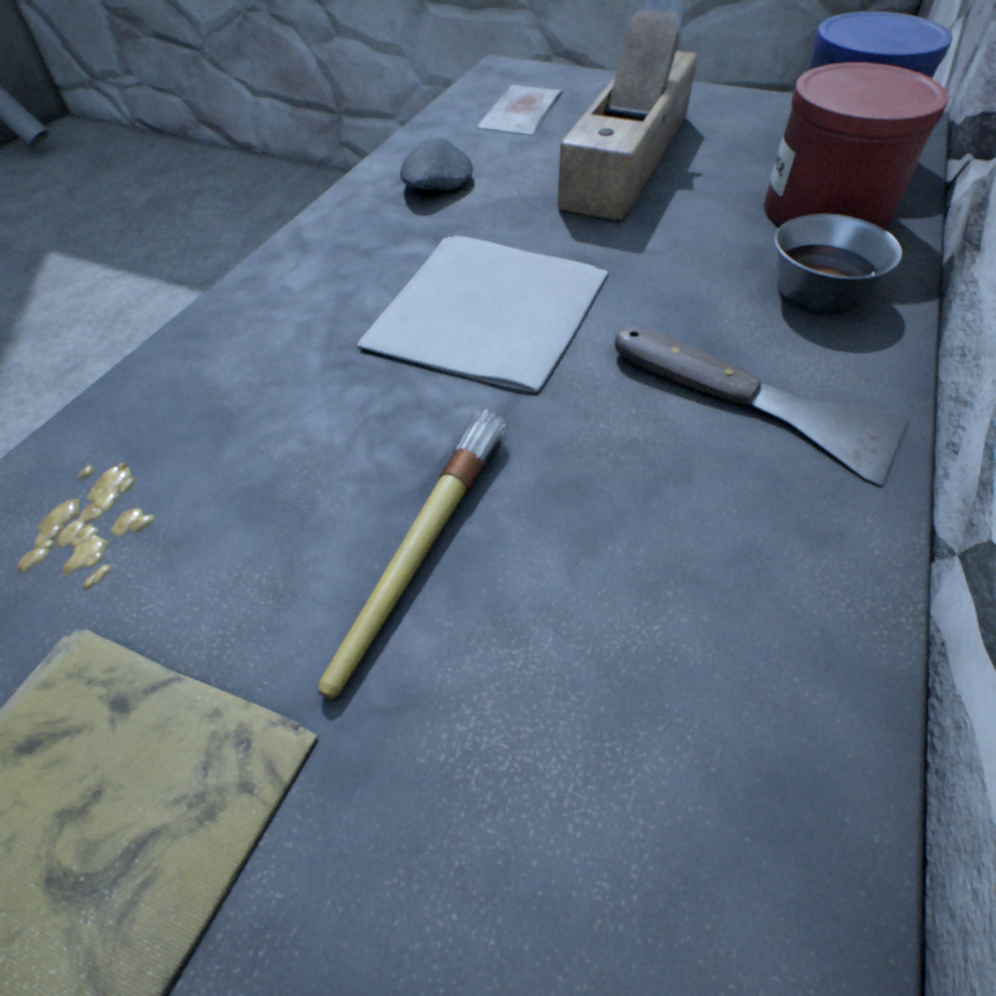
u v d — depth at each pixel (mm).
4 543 404
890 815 300
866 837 295
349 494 423
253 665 351
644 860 290
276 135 2459
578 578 381
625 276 571
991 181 548
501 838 297
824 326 523
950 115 770
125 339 1833
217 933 277
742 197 652
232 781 308
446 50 2012
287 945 273
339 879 288
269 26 2177
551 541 398
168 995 264
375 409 472
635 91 660
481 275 566
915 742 320
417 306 540
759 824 299
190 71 2412
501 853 293
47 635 364
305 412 472
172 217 2245
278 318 542
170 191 2359
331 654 354
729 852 292
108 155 2539
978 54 729
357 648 342
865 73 577
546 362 493
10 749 320
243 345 520
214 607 373
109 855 290
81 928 274
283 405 476
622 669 346
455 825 300
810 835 296
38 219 2245
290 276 580
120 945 269
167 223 2221
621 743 322
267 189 2360
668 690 338
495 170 697
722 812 302
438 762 318
